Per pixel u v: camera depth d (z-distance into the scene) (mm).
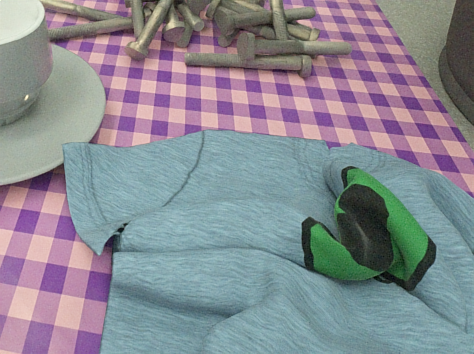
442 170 309
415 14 481
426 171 258
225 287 222
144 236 247
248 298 220
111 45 432
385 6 495
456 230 233
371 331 214
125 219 274
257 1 483
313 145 324
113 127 343
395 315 213
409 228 224
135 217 261
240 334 203
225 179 300
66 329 227
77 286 245
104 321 229
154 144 325
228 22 403
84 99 344
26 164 292
